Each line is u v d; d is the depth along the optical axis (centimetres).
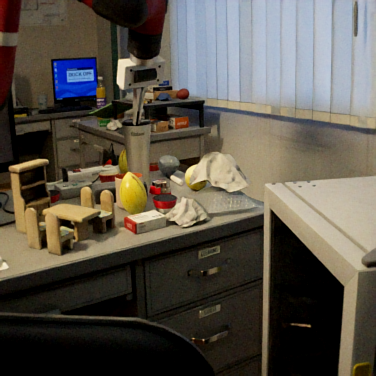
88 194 121.5
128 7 93.3
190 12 298.8
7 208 137.9
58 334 43.7
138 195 125.1
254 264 132.6
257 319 137.1
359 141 209.4
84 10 448.8
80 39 451.8
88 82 417.7
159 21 107.3
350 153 214.8
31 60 430.1
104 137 285.4
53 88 404.7
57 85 405.9
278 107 242.0
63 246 107.5
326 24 207.0
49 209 113.9
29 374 44.4
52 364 43.9
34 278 96.4
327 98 213.3
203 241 118.6
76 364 43.7
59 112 386.7
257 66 250.3
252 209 131.0
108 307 133.1
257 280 134.5
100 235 115.1
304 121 237.3
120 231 117.4
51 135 387.2
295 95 228.3
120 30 415.4
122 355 43.3
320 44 211.2
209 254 123.1
